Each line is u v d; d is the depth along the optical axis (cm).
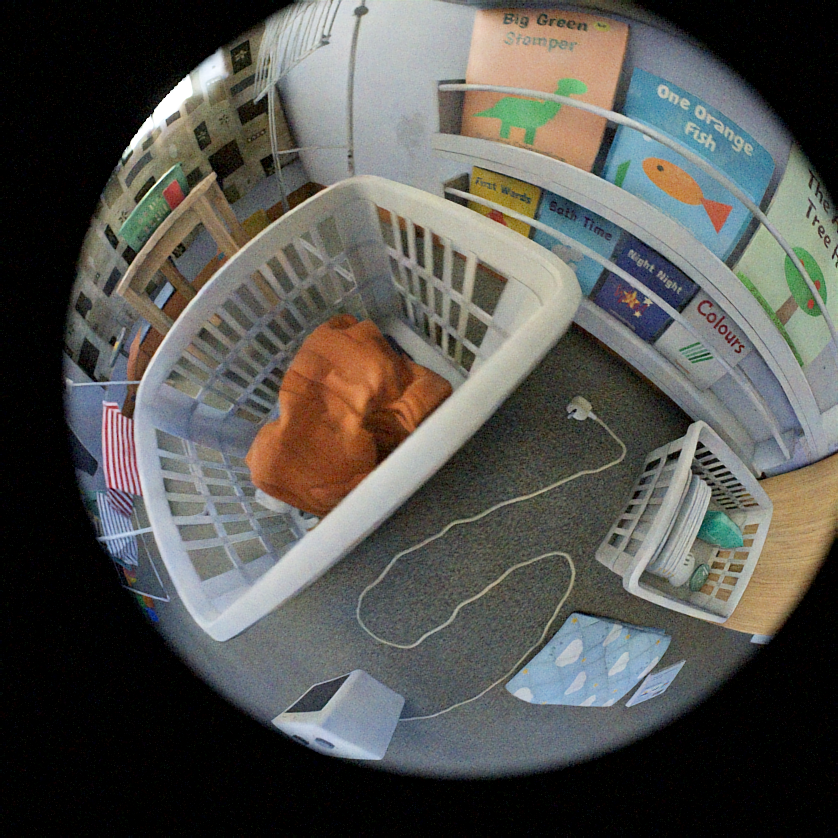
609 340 39.1
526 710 16.6
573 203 32.1
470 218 22.9
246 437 40.6
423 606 32.1
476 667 25.2
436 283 35.2
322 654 23.3
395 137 41.9
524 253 21.2
